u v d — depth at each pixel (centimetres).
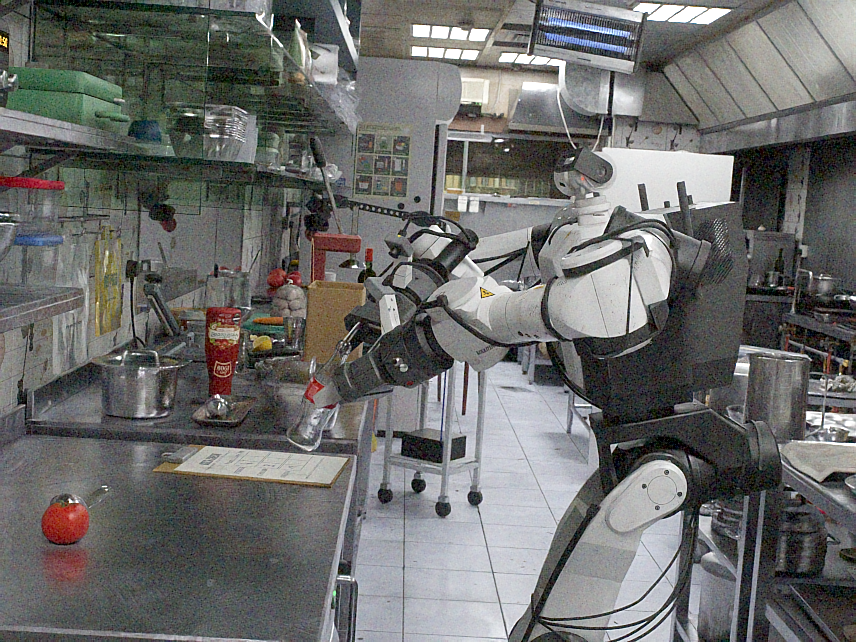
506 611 395.3
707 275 200.3
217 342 268.6
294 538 172.7
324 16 451.5
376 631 369.5
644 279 142.9
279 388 239.1
